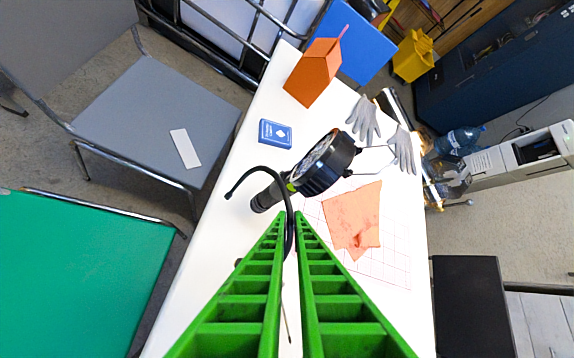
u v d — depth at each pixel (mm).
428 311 639
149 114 708
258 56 1283
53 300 479
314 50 557
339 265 73
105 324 506
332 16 948
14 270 465
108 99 662
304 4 1007
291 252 481
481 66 2092
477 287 837
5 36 391
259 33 1169
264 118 570
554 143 1704
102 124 633
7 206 490
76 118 607
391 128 876
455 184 1576
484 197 1635
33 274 477
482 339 760
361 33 993
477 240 1565
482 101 2256
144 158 659
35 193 535
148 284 568
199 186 712
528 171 1742
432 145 1723
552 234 1255
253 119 551
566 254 1180
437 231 1843
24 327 448
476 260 880
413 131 1650
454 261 938
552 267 1205
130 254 569
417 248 709
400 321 574
